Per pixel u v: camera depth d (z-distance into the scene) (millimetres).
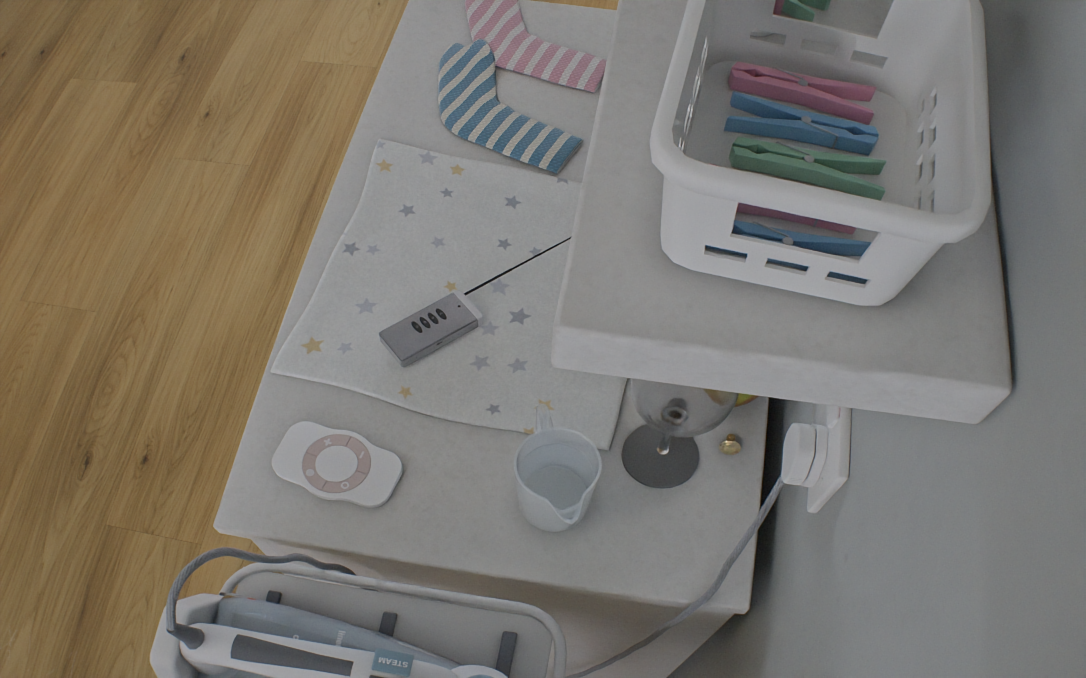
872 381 416
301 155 2180
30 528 1707
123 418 1832
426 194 1049
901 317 424
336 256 1003
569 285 429
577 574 841
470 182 1059
